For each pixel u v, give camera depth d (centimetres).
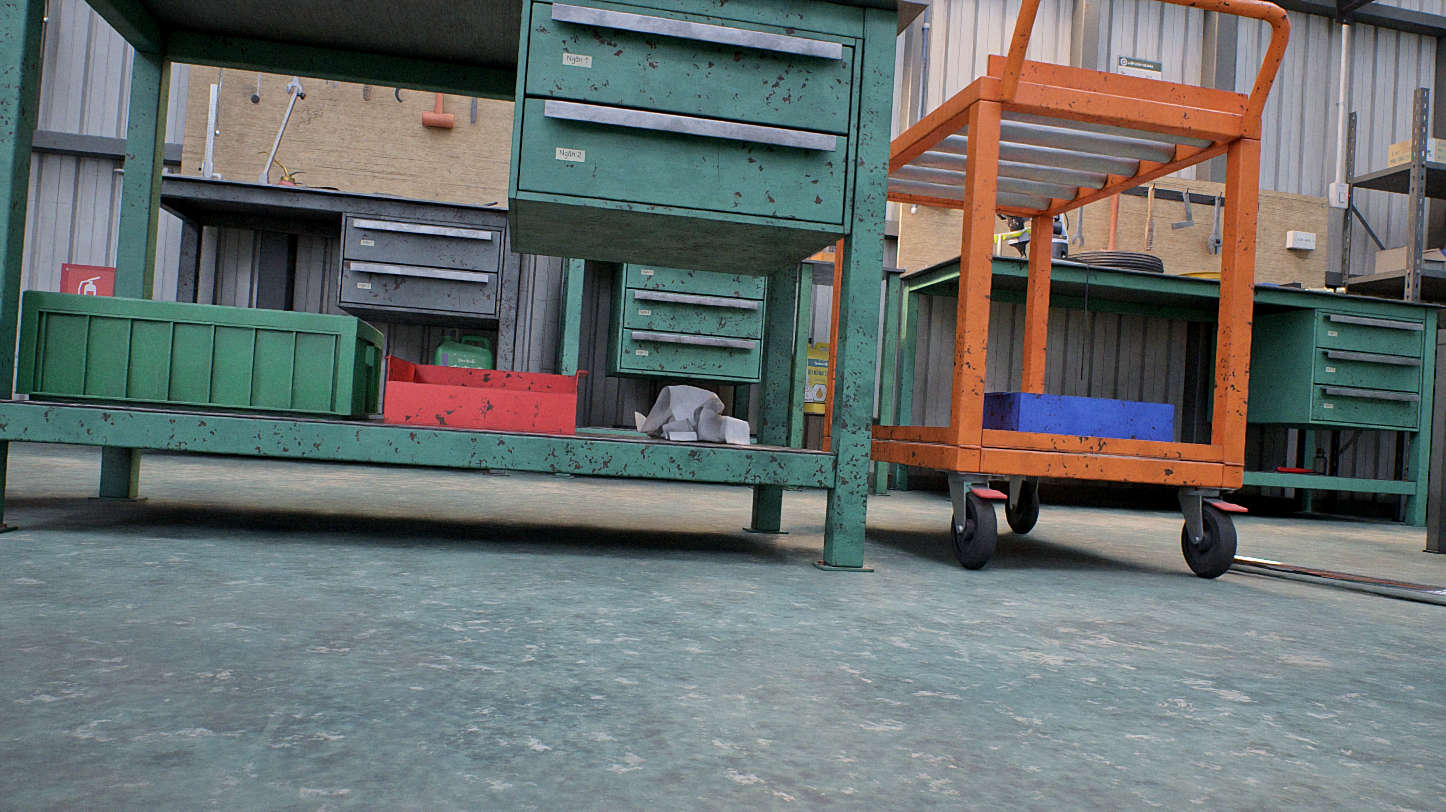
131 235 183.0
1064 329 452.3
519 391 155.8
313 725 64.0
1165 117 173.7
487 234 332.1
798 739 68.2
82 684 68.9
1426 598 159.9
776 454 154.3
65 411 135.3
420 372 179.8
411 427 144.0
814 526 228.3
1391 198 484.8
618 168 149.6
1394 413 394.9
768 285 209.1
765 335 208.7
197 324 146.7
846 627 109.7
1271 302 384.1
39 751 55.6
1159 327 459.5
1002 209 245.4
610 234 169.9
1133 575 174.3
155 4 173.5
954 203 243.0
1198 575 178.3
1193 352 456.0
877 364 433.5
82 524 148.6
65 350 143.0
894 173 221.8
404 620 97.7
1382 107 483.0
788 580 141.9
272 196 322.5
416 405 153.3
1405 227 485.6
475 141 389.1
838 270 237.7
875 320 156.8
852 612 119.3
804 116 155.0
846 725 72.3
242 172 372.9
